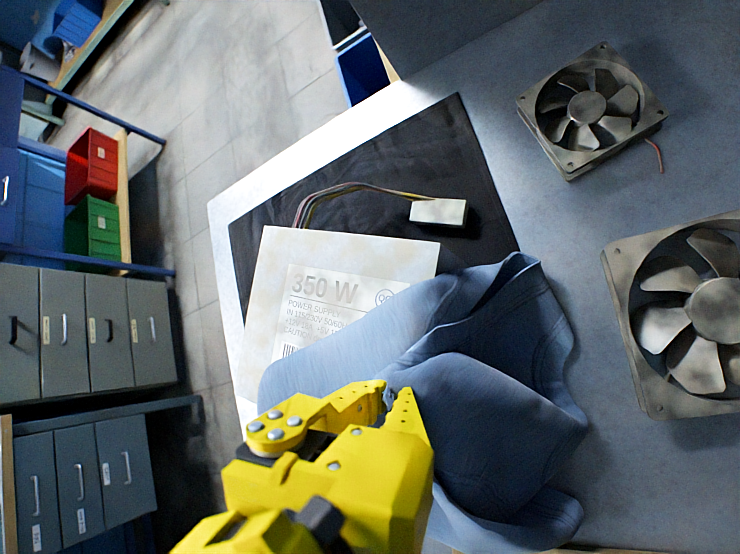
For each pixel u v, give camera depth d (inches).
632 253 8.53
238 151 68.09
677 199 8.94
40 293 48.28
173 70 84.82
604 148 9.93
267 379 9.43
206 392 64.42
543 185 10.64
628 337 8.43
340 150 14.35
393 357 8.13
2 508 34.60
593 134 9.48
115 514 43.97
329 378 8.88
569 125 10.31
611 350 9.31
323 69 60.48
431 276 8.34
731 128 8.48
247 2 74.10
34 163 71.95
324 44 61.22
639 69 9.66
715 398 8.02
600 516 8.88
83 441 43.95
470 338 8.92
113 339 55.73
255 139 66.20
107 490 44.25
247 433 4.62
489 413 7.84
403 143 13.01
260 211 15.98
